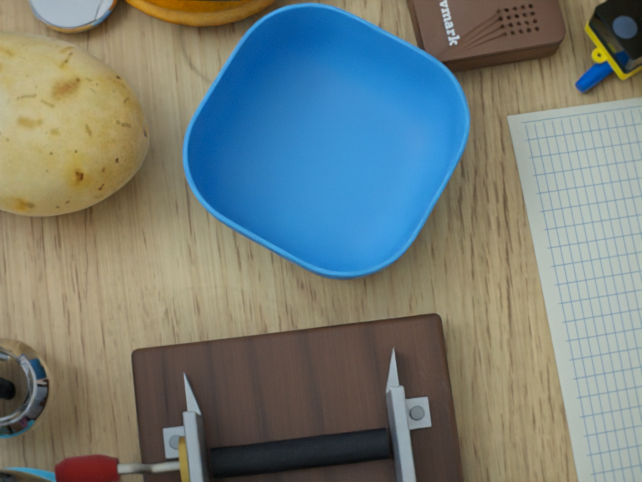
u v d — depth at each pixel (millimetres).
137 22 512
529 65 509
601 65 500
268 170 492
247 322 483
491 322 484
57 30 503
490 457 471
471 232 492
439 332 461
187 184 496
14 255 489
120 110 449
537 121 502
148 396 454
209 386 455
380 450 439
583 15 514
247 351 458
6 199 447
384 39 467
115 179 453
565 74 508
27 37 454
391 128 496
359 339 460
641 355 480
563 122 502
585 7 515
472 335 482
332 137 495
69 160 438
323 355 458
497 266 489
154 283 486
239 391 455
